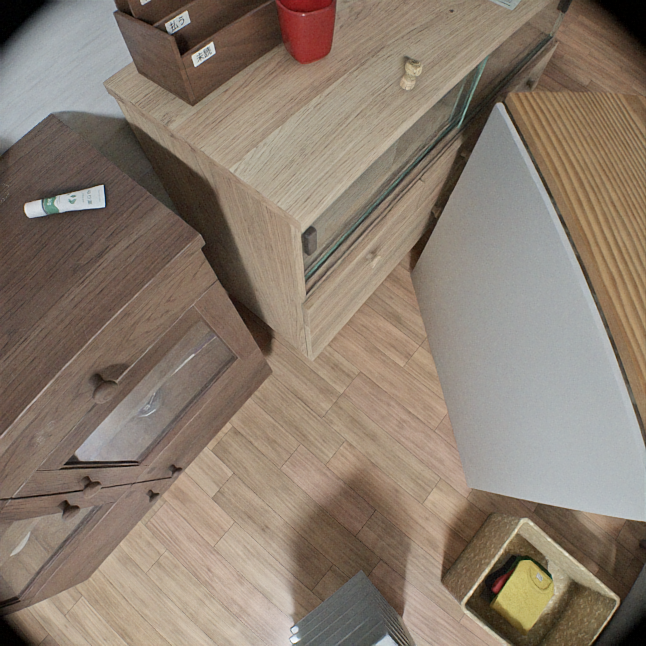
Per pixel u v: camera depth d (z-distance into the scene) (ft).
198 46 1.458
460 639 3.377
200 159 1.712
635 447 1.588
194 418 2.792
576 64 5.985
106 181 1.481
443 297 3.666
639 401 1.611
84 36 1.524
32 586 2.202
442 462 3.922
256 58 1.744
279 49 1.784
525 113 2.094
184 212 2.719
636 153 2.031
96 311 1.303
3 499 1.405
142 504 3.118
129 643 3.315
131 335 1.488
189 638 3.359
